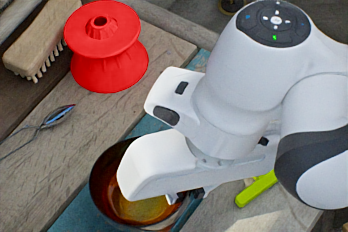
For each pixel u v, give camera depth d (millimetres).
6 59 1167
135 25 1142
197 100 834
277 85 770
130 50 1166
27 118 1161
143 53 1198
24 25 1269
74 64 1191
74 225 1052
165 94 862
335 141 711
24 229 1055
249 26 749
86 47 1124
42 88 1191
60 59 1222
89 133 1137
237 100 786
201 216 1047
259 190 1047
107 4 1170
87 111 1160
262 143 872
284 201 1052
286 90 792
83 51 1120
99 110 1160
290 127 761
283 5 770
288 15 761
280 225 1032
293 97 785
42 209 1070
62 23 1200
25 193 1087
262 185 1051
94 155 1115
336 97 757
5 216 1068
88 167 1104
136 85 1182
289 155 737
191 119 841
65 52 1229
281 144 759
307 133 735
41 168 1109
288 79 772
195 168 911
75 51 1123
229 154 853
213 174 935
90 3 1173
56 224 1055
